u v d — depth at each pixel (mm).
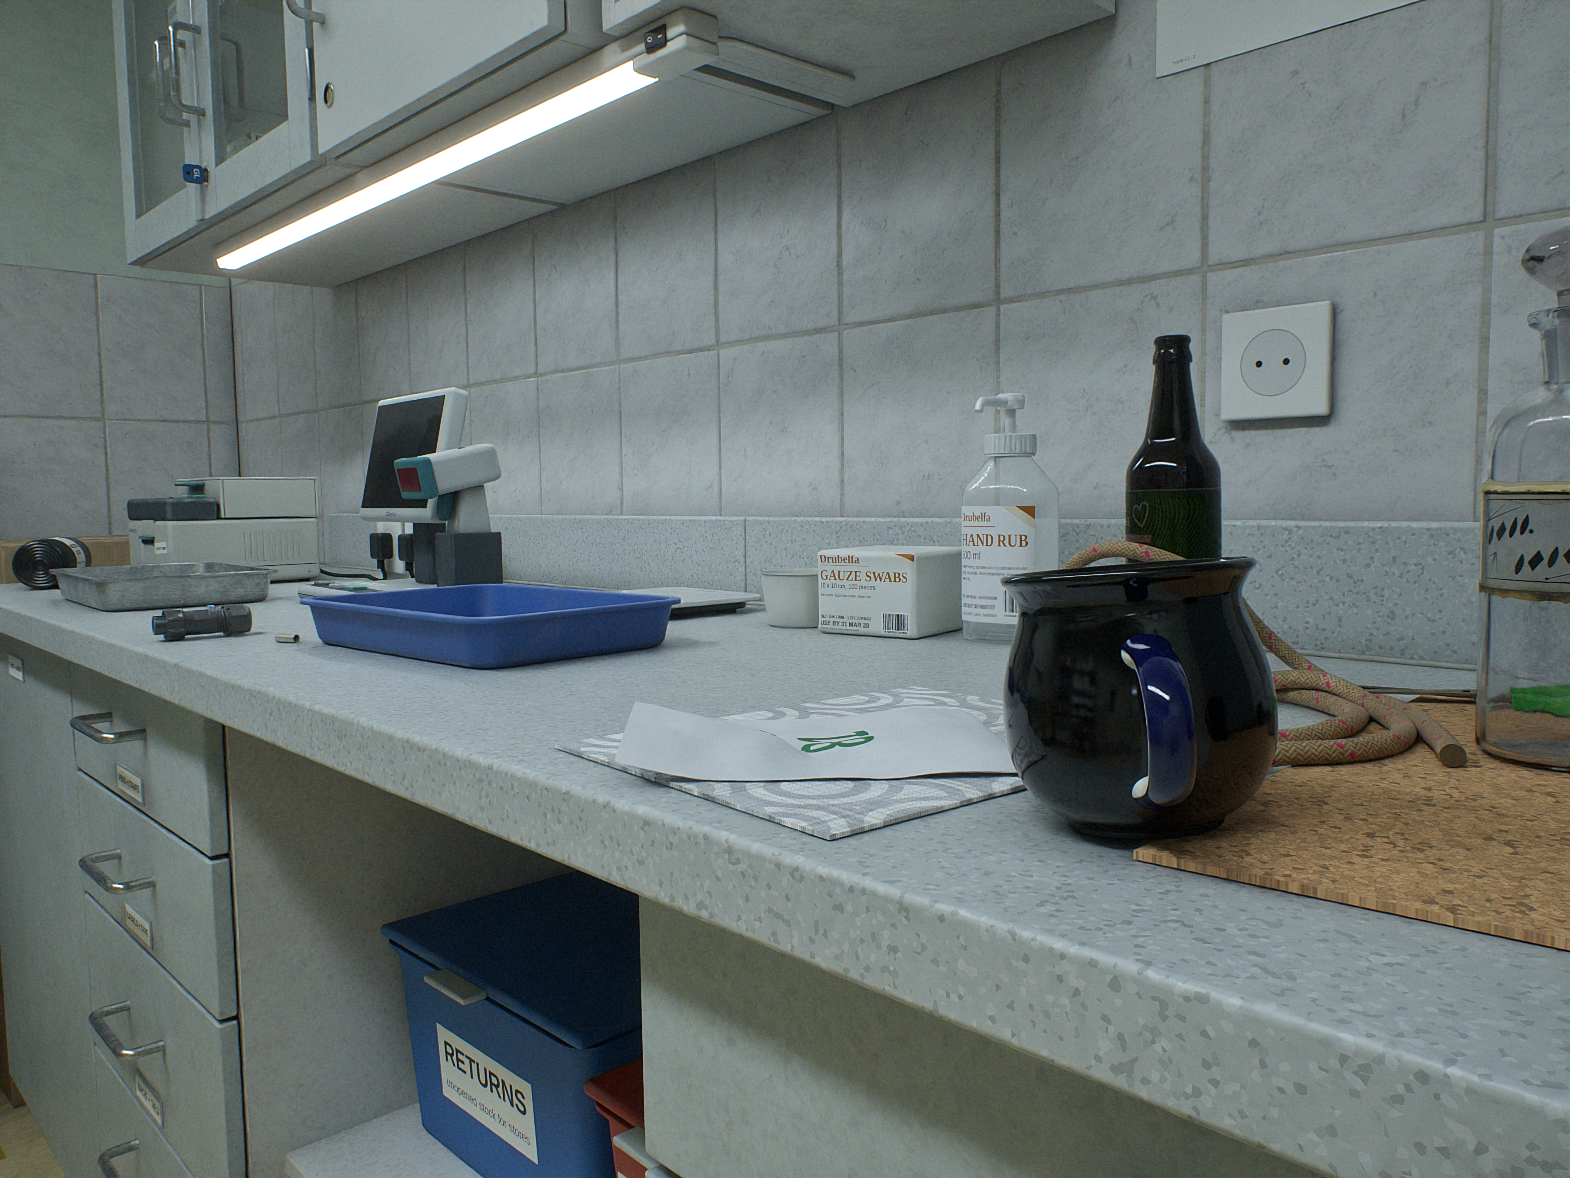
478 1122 1024
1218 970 304
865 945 380
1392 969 303
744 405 1347
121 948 1282
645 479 1497
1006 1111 392
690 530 1398
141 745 1166
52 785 1494
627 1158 826
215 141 1597
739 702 704
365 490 1467
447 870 1181
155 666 968
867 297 1197
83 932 1417
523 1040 944
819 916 395
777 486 1315
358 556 2110
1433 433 817
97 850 1335
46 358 2348
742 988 492
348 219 1638
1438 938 323
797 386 1281
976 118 1084
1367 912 343
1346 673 780
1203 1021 294
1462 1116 251
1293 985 294
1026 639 419
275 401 2424
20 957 1744
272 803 1059
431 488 1225
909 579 985
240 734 1037
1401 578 816
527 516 1672
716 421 1387
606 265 1530
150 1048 1166
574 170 1408
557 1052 907
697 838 442
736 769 504
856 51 1041
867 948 379
